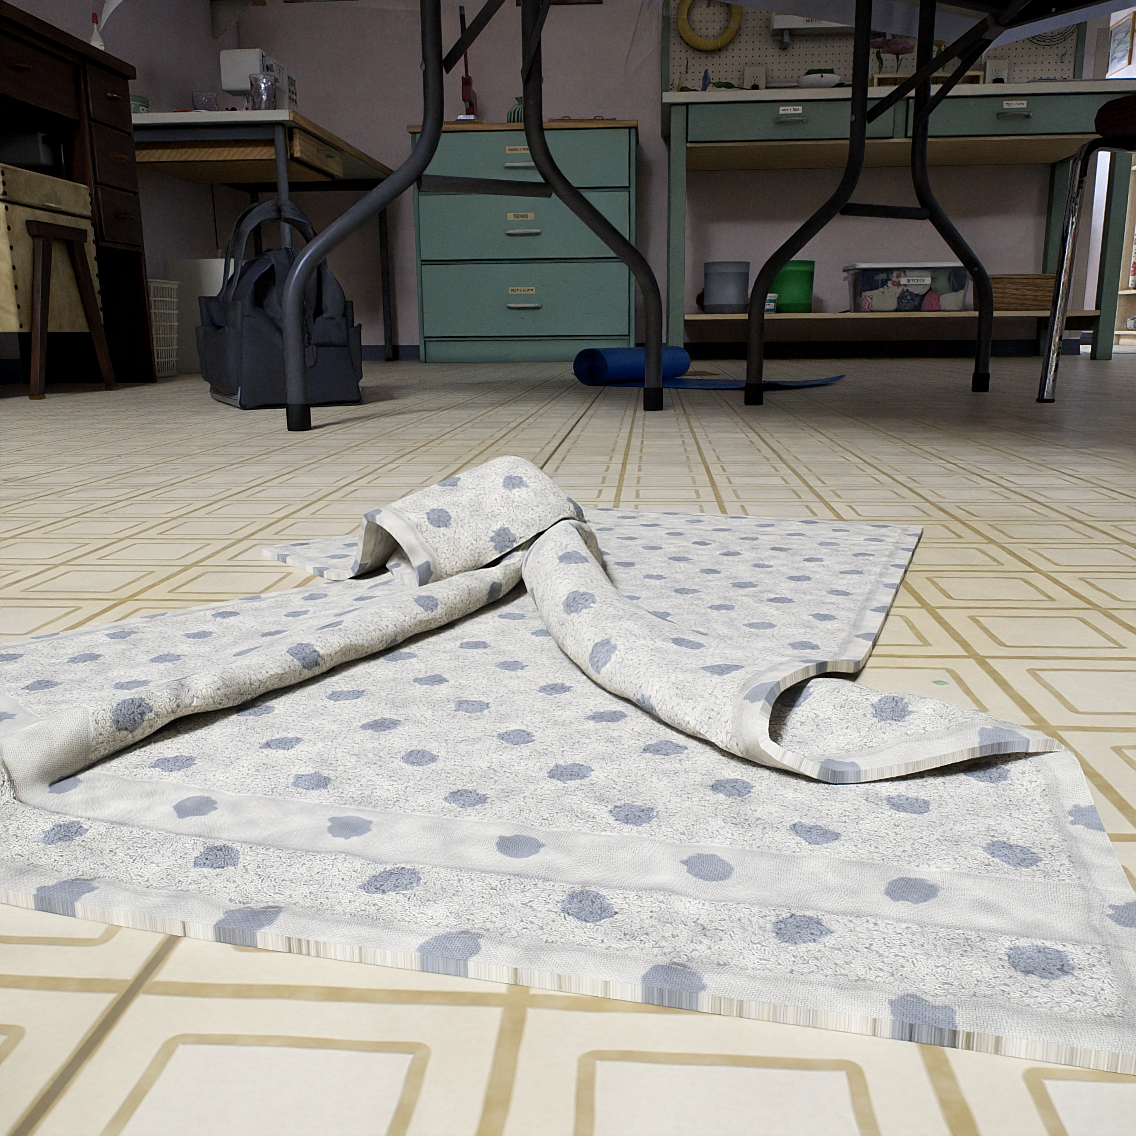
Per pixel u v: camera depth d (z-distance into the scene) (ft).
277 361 5.868
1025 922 0.751
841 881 0.809
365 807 0.942
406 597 1.469
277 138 10.151
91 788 0.987
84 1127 0.584
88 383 9.075
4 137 7.890
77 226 7.530
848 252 14.199
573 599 1.310
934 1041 0.643
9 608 1.687
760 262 14.311
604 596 1.320
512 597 1.669
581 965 0.706
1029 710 1.199
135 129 10.247
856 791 0.965
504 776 1.005
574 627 1.278
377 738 1.101
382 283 14.255
